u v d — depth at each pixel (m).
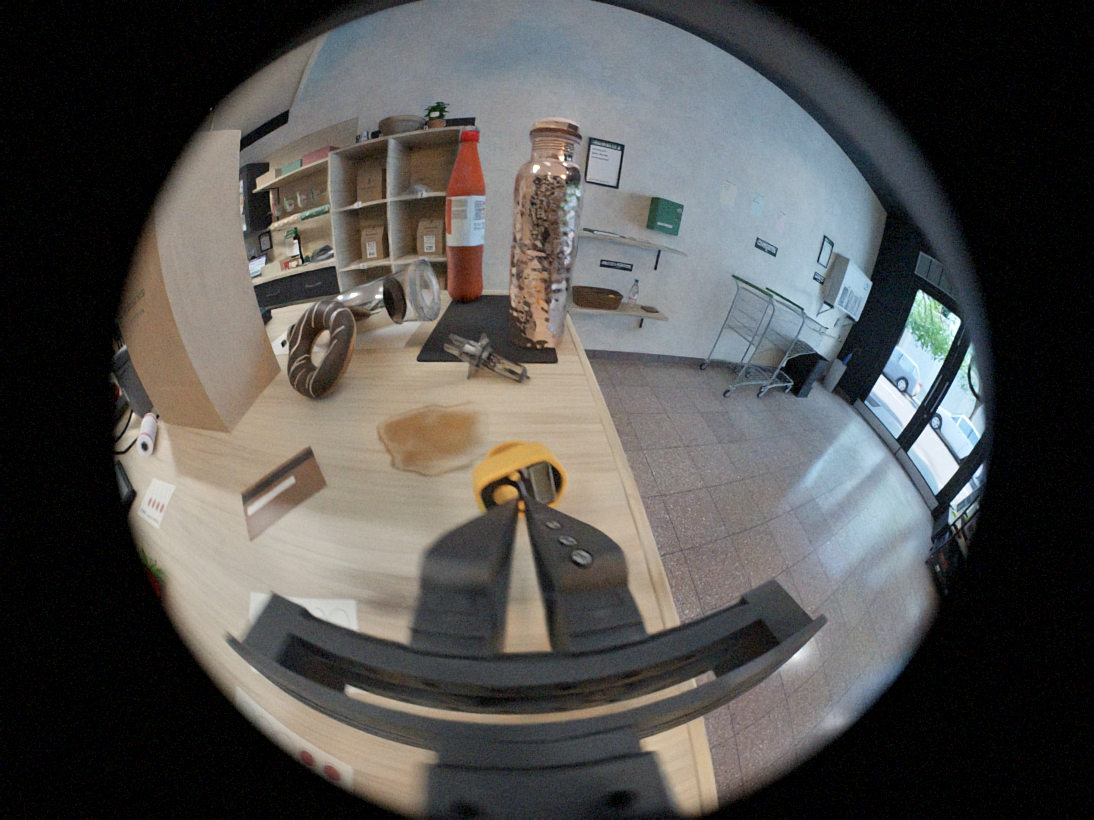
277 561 0.090
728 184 1.372
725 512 1.166
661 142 1.209
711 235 1.653
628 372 2.153
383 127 0.789
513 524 0.108
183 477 0.082
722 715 0.375
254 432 0.158
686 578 0.899
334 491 0.144
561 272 0.265
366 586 0.103
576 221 0.239
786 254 1.720
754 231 1.607
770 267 1.813
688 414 1.800
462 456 0.190
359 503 0.143
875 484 1.236
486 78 0.855
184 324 0.075
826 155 0.964
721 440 1.611
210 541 0.067
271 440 0.159
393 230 1.192
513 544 0.108
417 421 0.209
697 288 1.942
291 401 0.201
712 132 1.111
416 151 1.103
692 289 1.946
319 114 0.671
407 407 0.222
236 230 0.112
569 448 0.208
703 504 1.209
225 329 0.135
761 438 1.660
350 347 0.218
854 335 2.267
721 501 1.223
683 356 2.363
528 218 0.227
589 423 0.233
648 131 1.161
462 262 0.384
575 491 0.178
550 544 0.071
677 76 0.837
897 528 0.809
